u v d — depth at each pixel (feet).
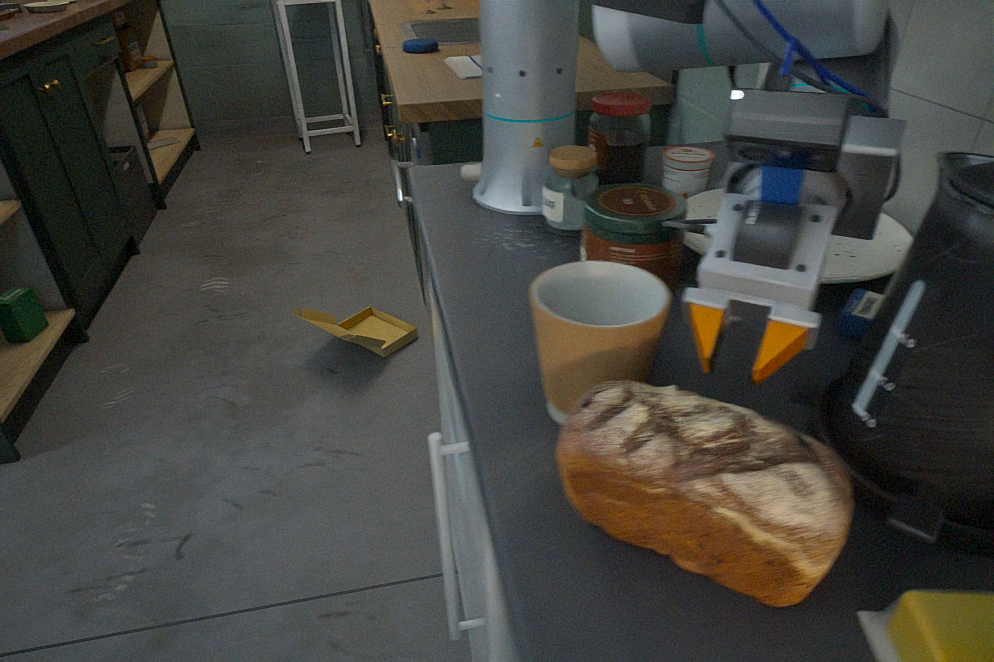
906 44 2.601
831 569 1.355
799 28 1.536
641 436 1.248
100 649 4.380
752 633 1.241
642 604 1.296
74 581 4.829
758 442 1.214
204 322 7.821
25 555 5.033
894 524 1.298
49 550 5.068
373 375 6.874
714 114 4.192
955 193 1.245
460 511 3.412
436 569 4.855
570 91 2.766
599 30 1.786
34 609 4.641
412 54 5.753
